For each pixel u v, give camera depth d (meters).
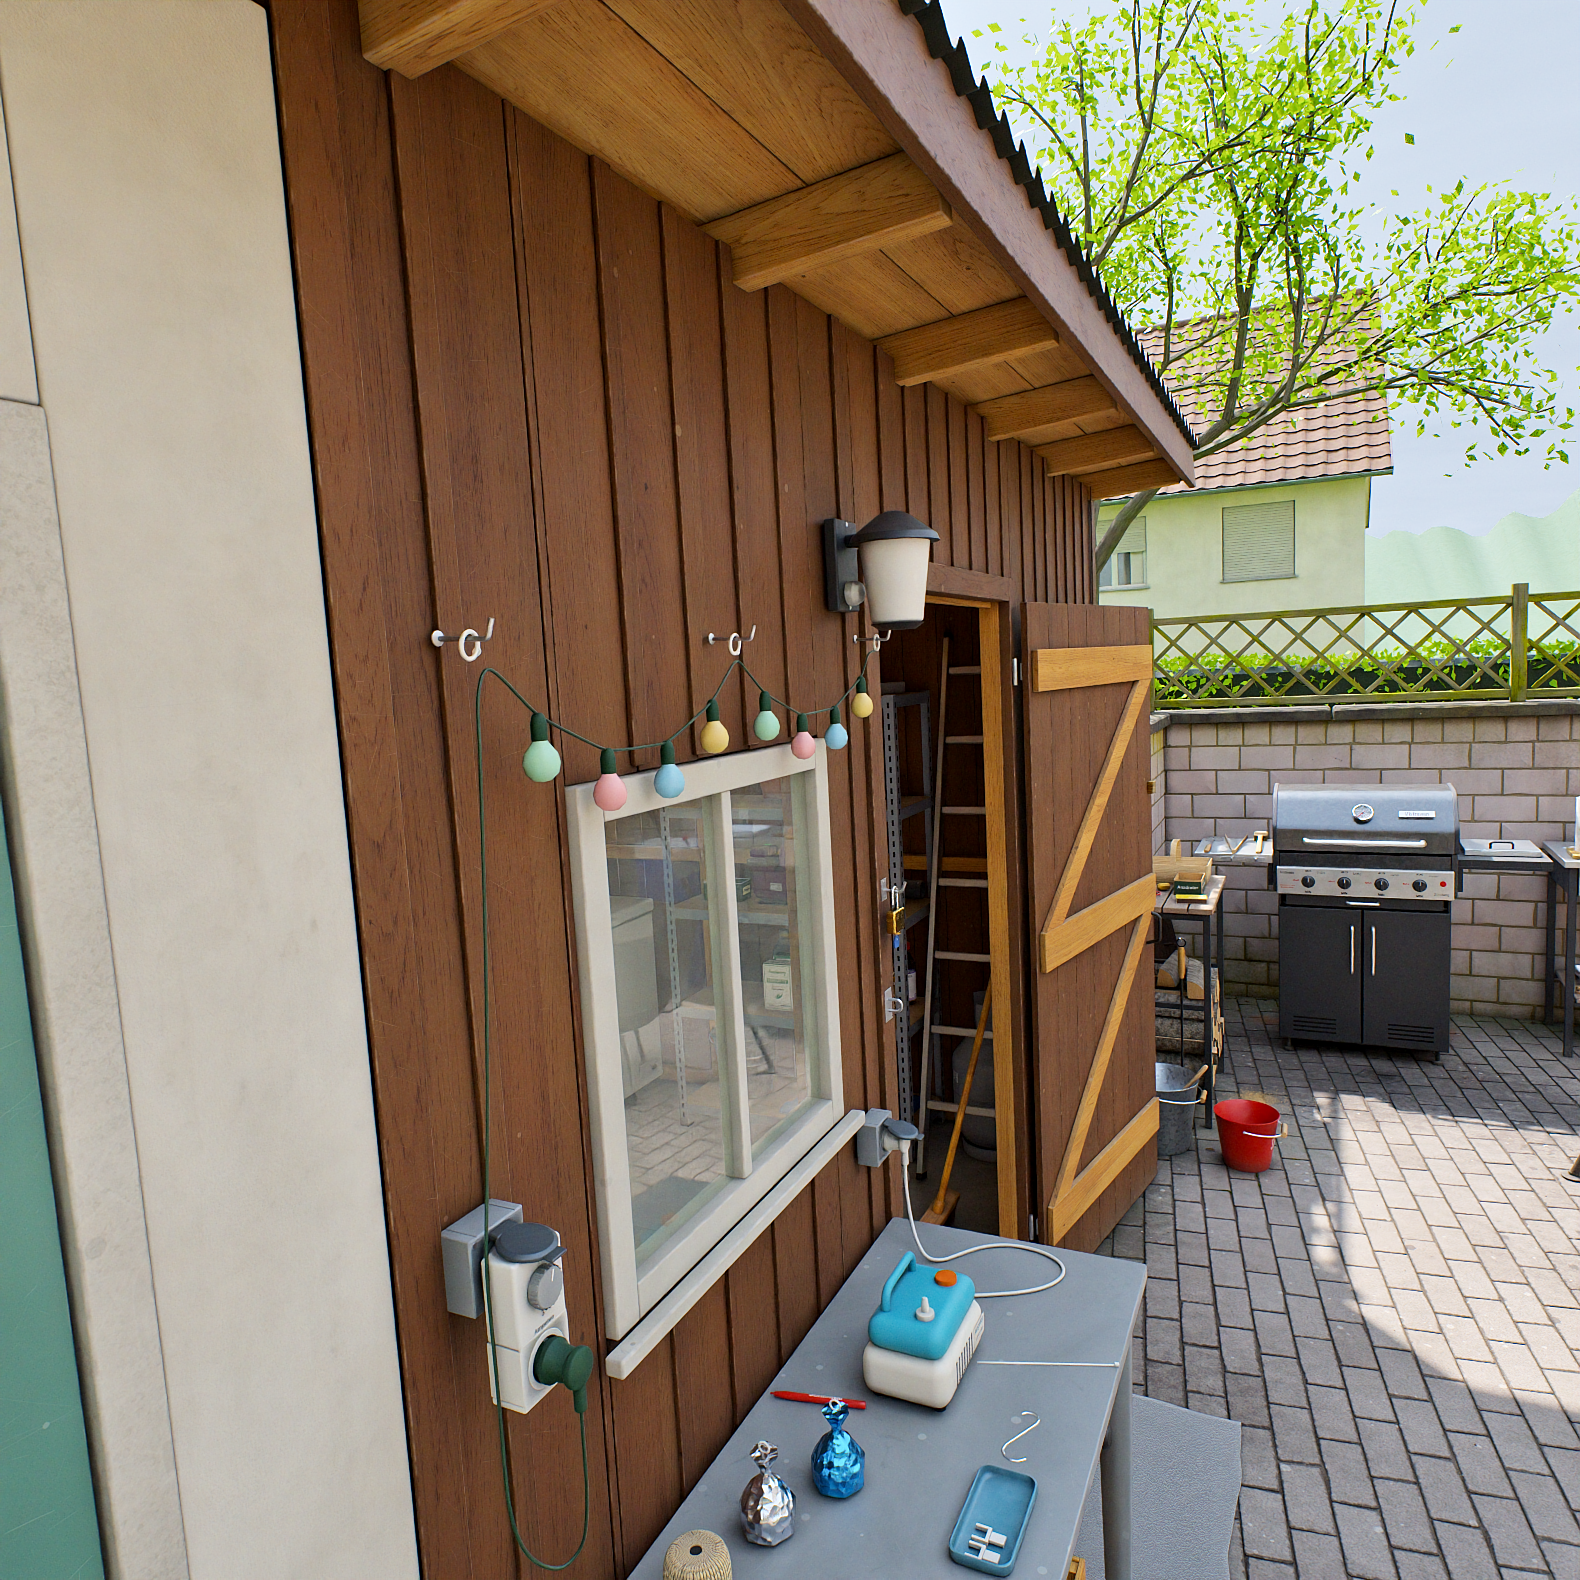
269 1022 0.829
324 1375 0.875
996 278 1.854
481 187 1.051
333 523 0.875
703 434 1.430
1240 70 10.024
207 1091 0.783
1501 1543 2.178
